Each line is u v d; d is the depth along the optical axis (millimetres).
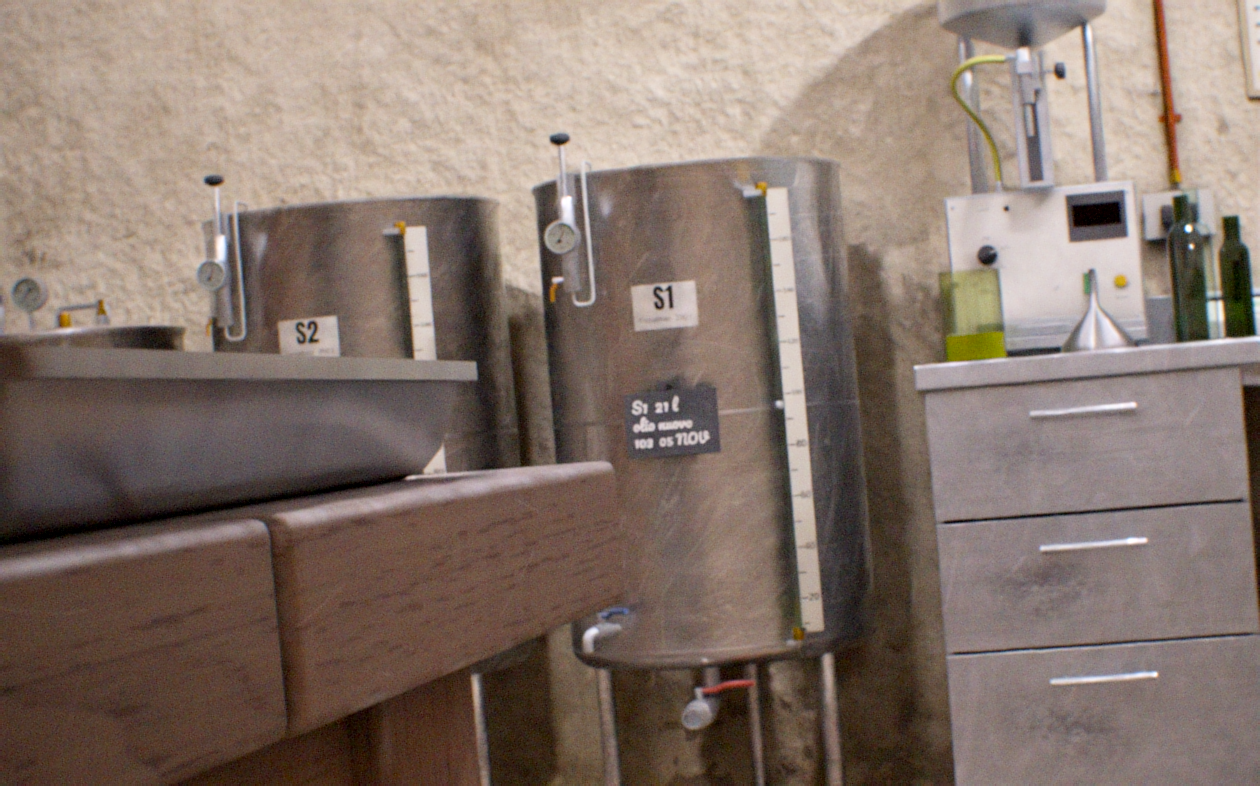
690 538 3914
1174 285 4247
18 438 292
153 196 4749
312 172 4672
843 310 4072
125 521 349
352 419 445
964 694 3754
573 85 4551
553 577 483
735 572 3911
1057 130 4355
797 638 3891
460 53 4597
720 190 3903
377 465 474
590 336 3978
